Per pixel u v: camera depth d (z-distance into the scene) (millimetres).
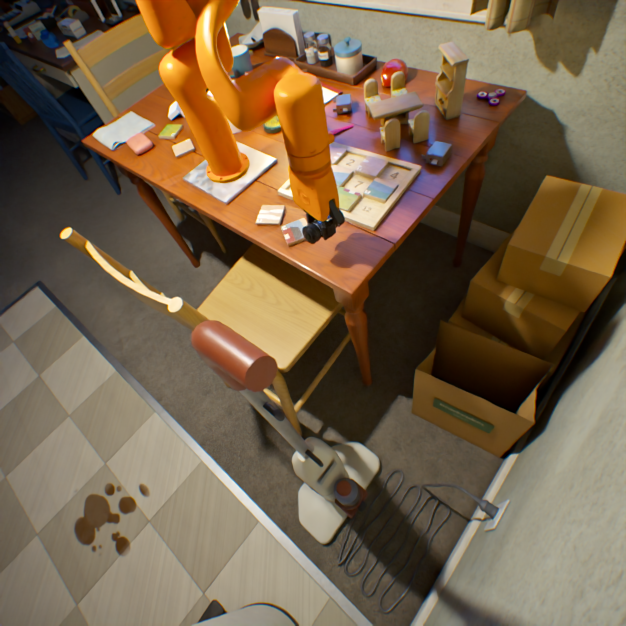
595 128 1098
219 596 1187
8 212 2559
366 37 1355
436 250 1746
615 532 323
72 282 2077
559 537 438
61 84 2390
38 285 2109
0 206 2617
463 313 1228
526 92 1147
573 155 1190
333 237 902
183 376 1634
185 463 1431
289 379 1537
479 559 788
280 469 1357
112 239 2210
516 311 1040
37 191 2633
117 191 2413
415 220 885
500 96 1064
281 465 1364
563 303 994
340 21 1375
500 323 1127
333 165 1018
